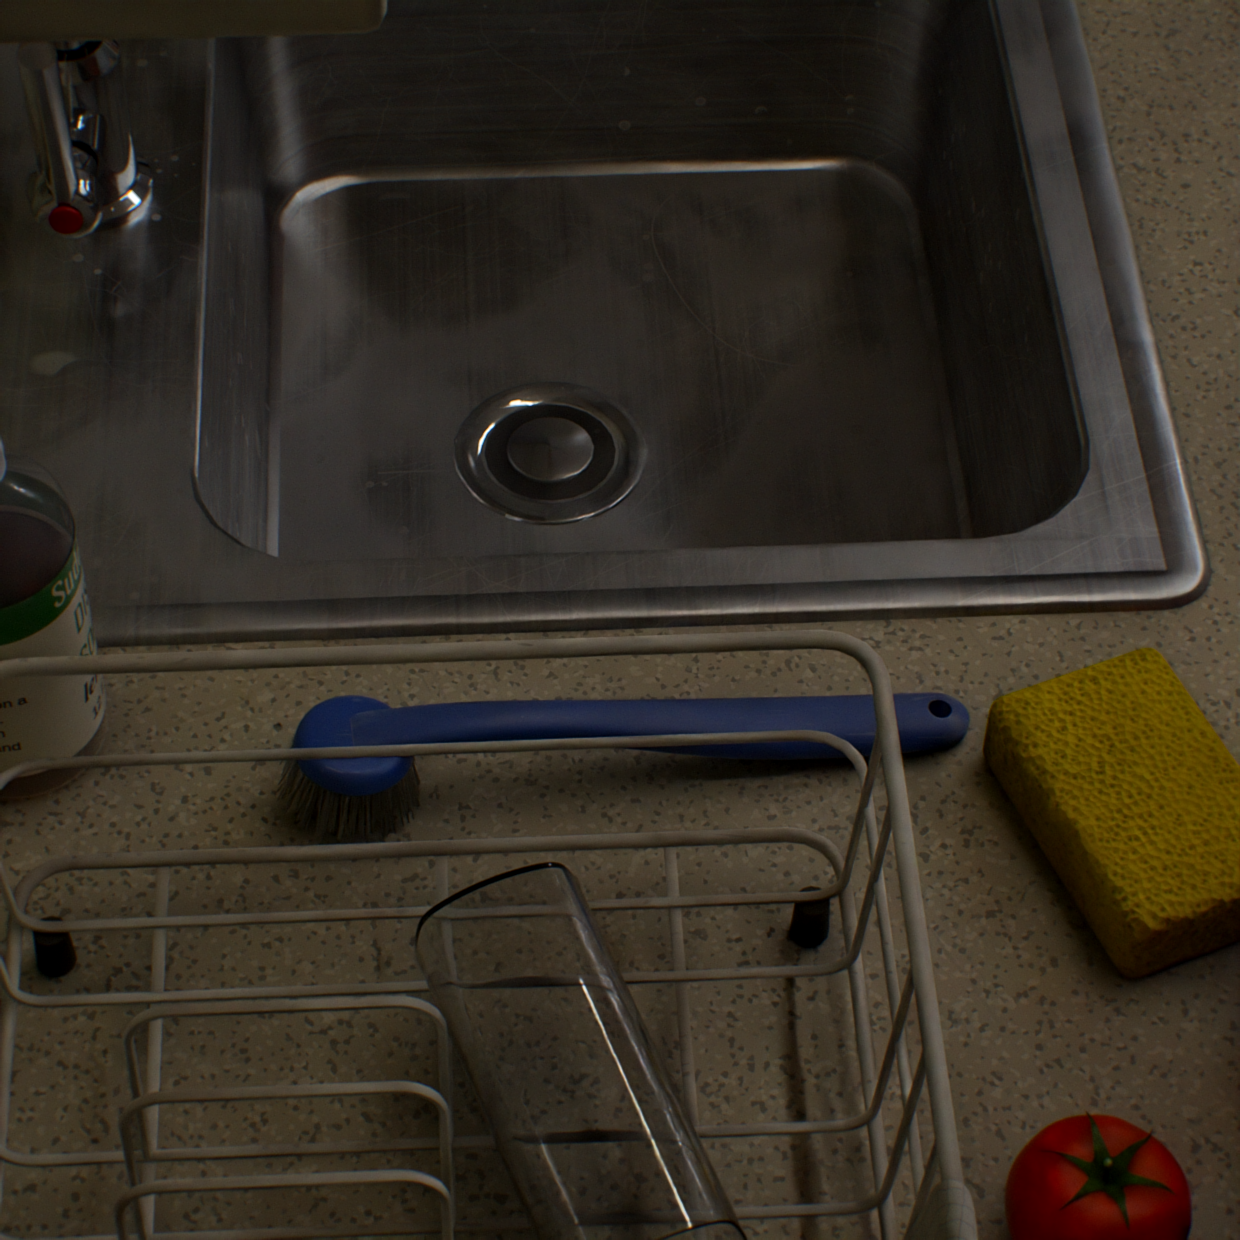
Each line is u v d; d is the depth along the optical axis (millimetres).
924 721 1112
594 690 1138
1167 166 1328
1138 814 1061
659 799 1106
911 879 933
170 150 1322
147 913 1072
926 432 1458
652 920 1073
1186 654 1153
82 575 1056
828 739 1030
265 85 1500
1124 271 1280
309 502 1424
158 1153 984
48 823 1096
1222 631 1160
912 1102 925
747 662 1148
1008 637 1157
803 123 1563
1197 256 1292
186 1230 993
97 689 1093
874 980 1058
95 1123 1018
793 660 1148
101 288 1267
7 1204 998
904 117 1542
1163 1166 965
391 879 1082
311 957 1061
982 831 1099
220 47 1390
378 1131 1017
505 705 1085
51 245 1283
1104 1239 948
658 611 1158
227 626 1150
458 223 1546
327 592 1164
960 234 1454
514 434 1450
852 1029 1045
